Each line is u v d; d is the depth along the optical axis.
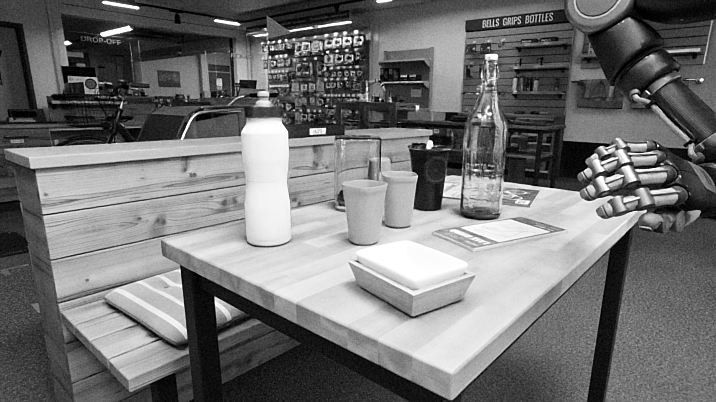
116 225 1.159
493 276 0.600
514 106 6.376
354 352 0.464
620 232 0.876
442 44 6.970
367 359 0.453
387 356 0.432
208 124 3.186
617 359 1.712
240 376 1.568
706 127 0.517
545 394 1.498
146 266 1.239
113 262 1.169
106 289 1.174
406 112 7.605
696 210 0.433
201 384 0.780
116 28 9.229
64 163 1.036
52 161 1.017
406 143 2.096
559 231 0.798
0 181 3.697
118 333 0.986
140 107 7.831
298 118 9.217
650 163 0.432
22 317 1.963
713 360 1.719
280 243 0.710
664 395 1.503
